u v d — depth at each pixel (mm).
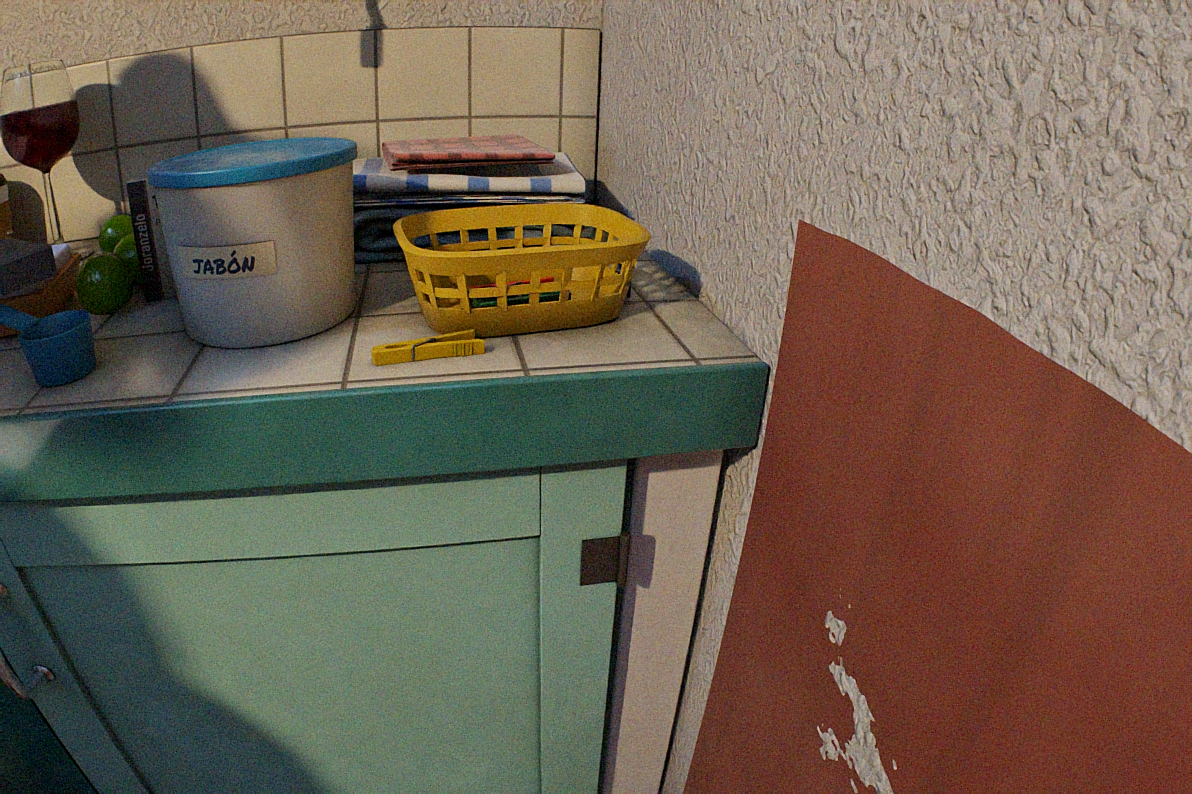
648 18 613
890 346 320
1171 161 159
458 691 562
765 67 410
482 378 414
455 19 737
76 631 455
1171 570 169
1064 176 204
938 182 272
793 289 410
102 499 402
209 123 716
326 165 419
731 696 541
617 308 495
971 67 239
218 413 378
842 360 364
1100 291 195
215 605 470
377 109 757
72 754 508
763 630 479
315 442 401
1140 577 181
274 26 693
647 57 629
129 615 458
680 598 580
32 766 508
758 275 456
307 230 429
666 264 635
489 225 541
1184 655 161
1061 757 209
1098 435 200
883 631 334
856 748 358
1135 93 167
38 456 361
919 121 278
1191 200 154
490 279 553
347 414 397
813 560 407
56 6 606
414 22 729
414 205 621
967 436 270
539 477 466
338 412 395
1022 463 238
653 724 663
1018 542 241
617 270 577
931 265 285
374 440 409
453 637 530
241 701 521
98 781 532
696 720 628
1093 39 177
